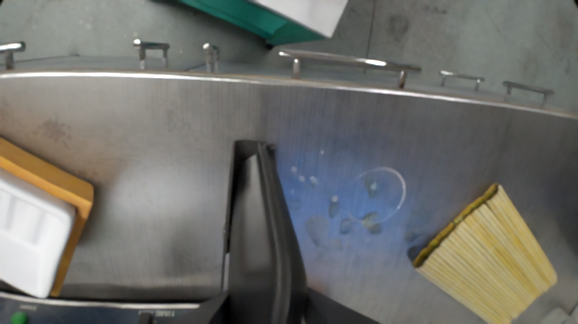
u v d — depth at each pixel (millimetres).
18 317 186
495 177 260
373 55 1081
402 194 249
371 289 290
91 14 876
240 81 192
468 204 267
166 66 506
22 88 169
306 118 209
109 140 193
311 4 338
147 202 215
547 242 317
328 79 553
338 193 238
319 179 230
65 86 174
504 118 235
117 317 214
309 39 447
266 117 204
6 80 164
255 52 1014
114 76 177
